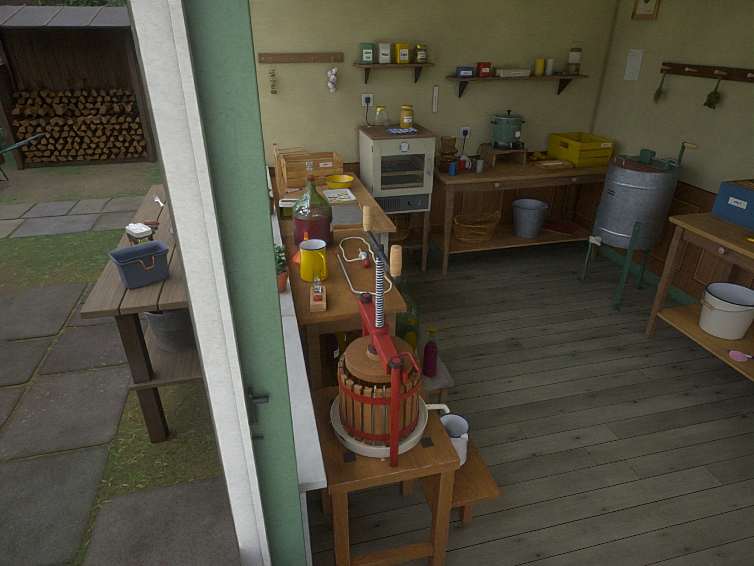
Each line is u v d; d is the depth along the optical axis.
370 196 3.216
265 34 3.248
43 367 2.800
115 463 2.183
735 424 2.402
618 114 3.832
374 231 2.694
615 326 3.189
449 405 2.519
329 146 3.684
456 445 1.719
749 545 1.841
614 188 3.169
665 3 3.301
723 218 2.662
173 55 0.572
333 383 2.241
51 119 6.567
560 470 2.151
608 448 2.264
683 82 3.230
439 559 1.671
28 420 2.421
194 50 0.595
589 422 2.412
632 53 3.626
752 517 1.946
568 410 2.488
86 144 6.777
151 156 6.994
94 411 2.478
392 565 1.770
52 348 2.967
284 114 3.504
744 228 2.557
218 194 0.681
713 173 3.089
